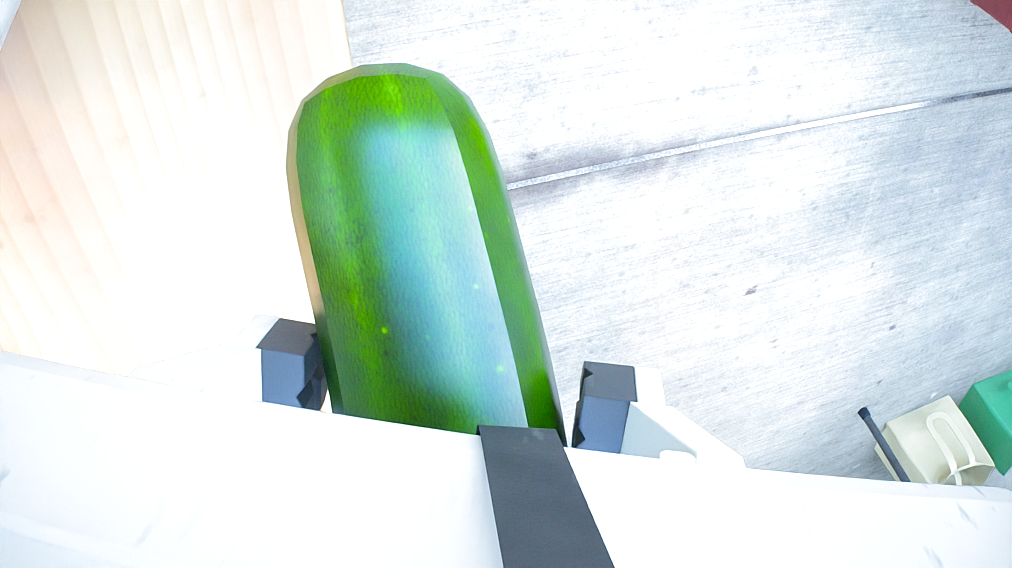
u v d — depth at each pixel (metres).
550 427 0.153
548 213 1.418
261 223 0.336
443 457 0.108
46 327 0.333
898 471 2.199
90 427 0.102
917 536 0.101
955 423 2.391
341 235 0.140
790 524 0.102
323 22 0.285
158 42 0.268
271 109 0.302
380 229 0.138
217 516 0.091
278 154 0.317
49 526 0.083
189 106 0.289
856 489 0.111
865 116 1.500
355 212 0.139
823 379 2.131
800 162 1.527
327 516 0.094
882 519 0.104
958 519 0.104
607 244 1.515
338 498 0.098
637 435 0.146
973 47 1.457
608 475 0.109
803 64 1.361
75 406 0.106
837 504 0.107
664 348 1.794
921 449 2.402
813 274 1.788
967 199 1.797
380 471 0.104
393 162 0.138
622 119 1.327
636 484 0.107
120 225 0.313
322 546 0.089
